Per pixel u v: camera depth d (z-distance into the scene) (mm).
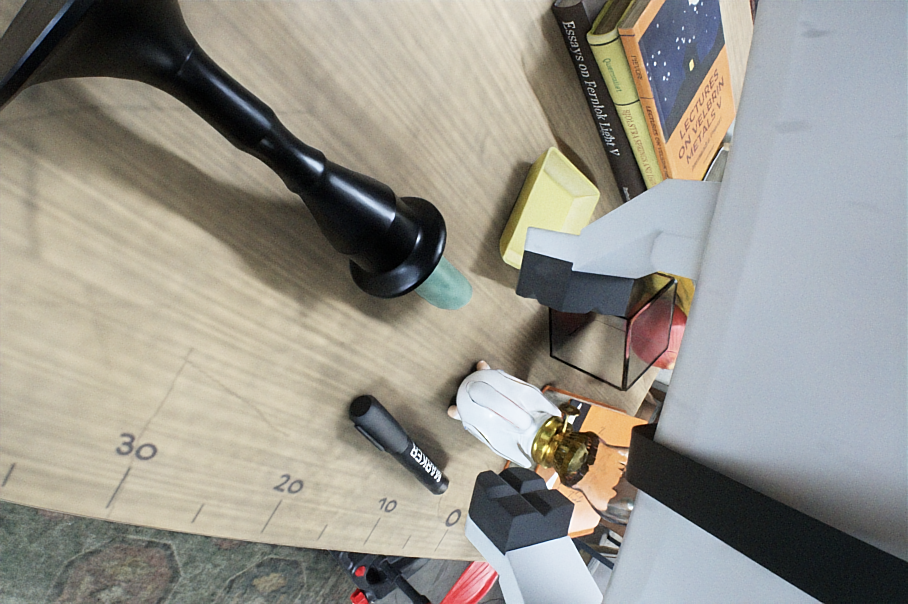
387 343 326
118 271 203
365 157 269
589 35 318
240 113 170
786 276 52
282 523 315
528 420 336
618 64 327
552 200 389
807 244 50
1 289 174
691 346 62
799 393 50
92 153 182
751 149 56
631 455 69
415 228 246
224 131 174
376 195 224
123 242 201
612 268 93
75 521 922
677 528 61
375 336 317
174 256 218
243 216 234
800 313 51
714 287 60
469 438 431
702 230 69
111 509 233
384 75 259
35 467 202
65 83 168
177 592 1146
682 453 62
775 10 53
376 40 249
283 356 275
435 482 386
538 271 100
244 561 1263
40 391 195
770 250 53
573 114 380
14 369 186
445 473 423
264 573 1326
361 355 314
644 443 66
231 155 220
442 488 396
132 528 1015
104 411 217
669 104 359
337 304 288
